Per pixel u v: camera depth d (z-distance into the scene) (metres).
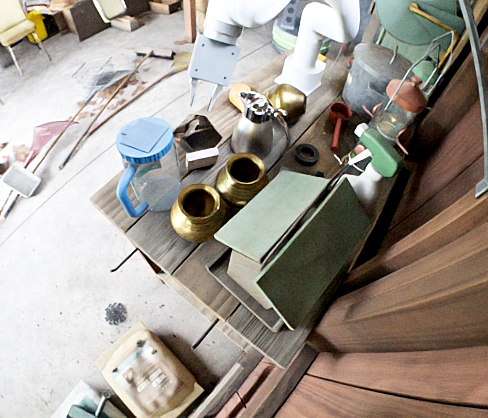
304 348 0.609
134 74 2.153
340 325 0.391
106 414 1.004
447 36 0.648
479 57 0.132
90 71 2.215
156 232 0.574
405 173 0.858
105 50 2.399
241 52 2.334
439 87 0.912
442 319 0.205
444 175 0.531
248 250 0.364
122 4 2.445
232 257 0.421
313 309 0.503
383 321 0.289
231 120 0.729
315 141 0.700
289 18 2.049
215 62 0.461
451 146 0.574
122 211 0.596
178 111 1.915
